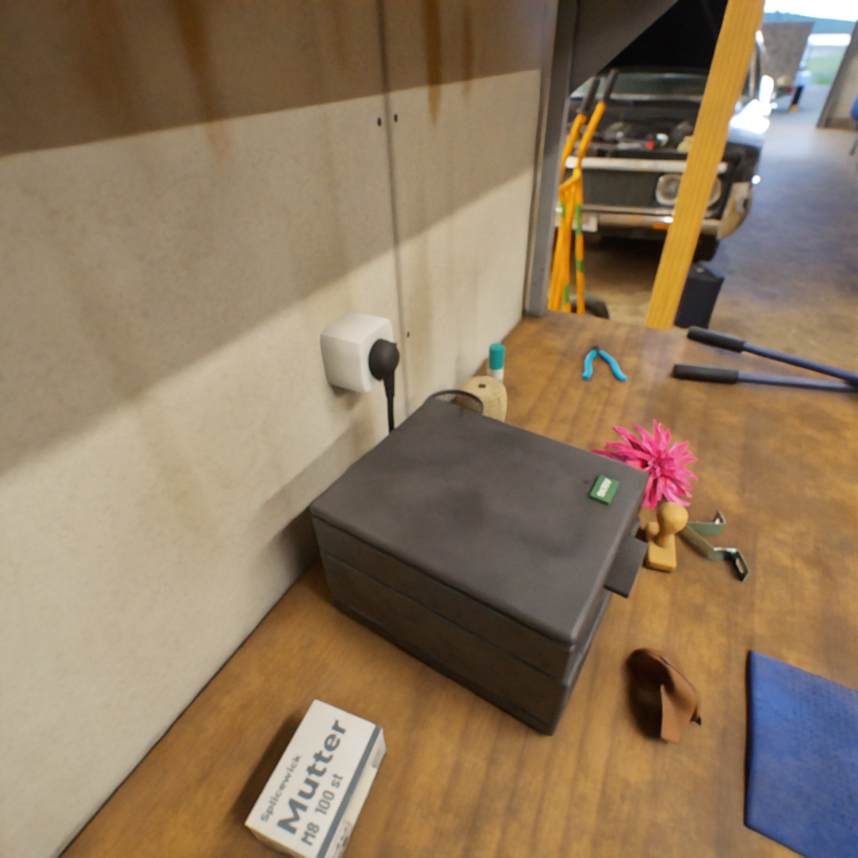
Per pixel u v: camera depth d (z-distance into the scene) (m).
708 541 0.610
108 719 0.407
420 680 0.486
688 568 0.580
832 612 0.533
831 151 7.198
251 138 0.375
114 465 0.350
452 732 0.449
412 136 0.560
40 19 0.248
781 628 0.520
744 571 0.560
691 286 2.825
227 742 0.445
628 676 0.484
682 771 0.421
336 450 0.601
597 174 3.131
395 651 0.509
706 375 0.874
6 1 0.235
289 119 0.401
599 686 0.478
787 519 0.635
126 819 0.403
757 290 3.412
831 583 0.561
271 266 0.428
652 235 3.340
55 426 0.308
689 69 3.806
